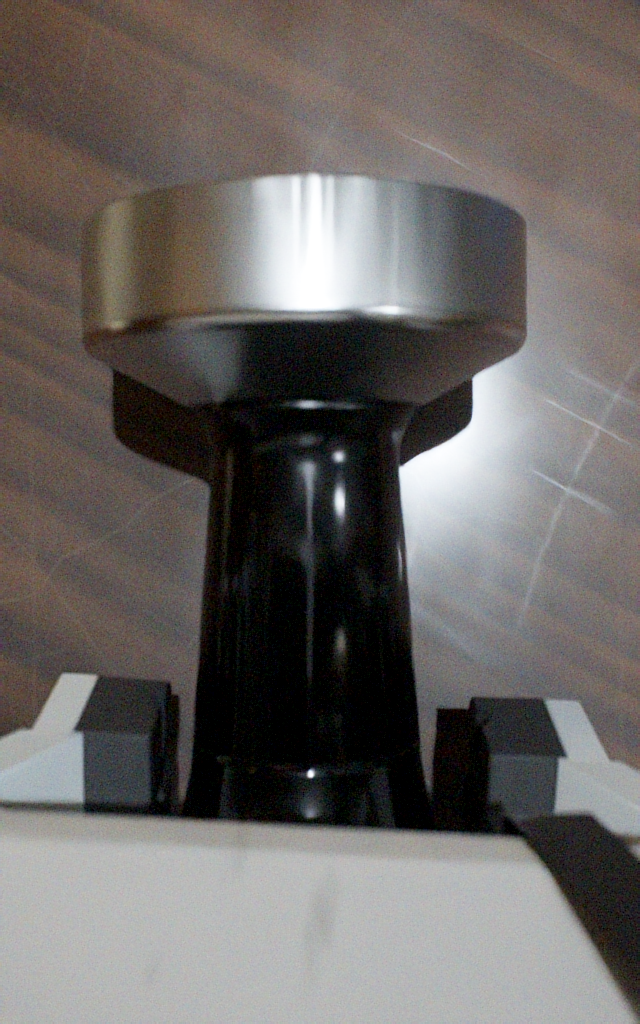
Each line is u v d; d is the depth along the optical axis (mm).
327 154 161
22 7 163
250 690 118
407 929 72
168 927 71
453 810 155
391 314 103
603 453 157
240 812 117
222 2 162
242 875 77
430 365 113
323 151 161
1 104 163
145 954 69
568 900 76
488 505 157
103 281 112
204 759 123
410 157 160
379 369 111
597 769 115
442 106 161
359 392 115
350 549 118
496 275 111
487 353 117
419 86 161
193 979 67
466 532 157
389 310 103
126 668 158
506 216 113
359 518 119
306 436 117
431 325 105
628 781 112
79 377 160
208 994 66
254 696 118
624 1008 66
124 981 67
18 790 109
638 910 70
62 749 114
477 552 157
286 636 117
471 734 131
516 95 160
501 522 157
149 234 106
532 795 118
